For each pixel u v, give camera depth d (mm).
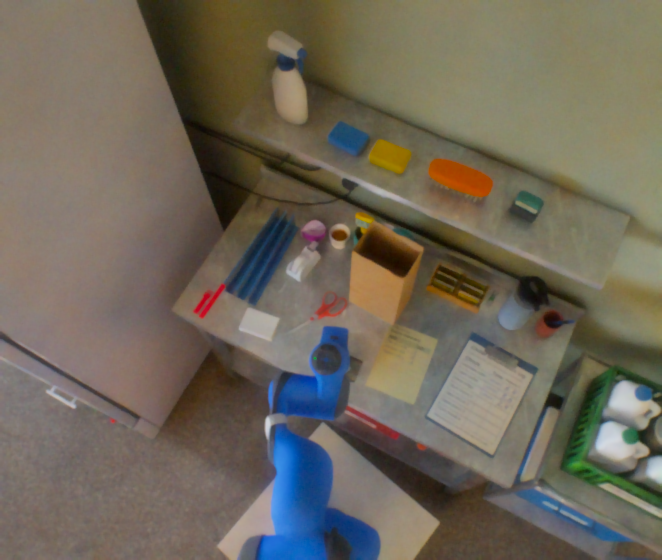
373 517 1749
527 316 1679
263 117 1488
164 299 2007
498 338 1802
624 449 1537
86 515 2428
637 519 1688
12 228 1224
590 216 1375
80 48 1175
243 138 1953
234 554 1711
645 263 1498
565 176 1372
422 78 1328
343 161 1436
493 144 1398
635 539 1534
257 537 1120
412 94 1387
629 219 1374
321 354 1359
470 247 1842
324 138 1463
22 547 2381
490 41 1155
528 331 1810
